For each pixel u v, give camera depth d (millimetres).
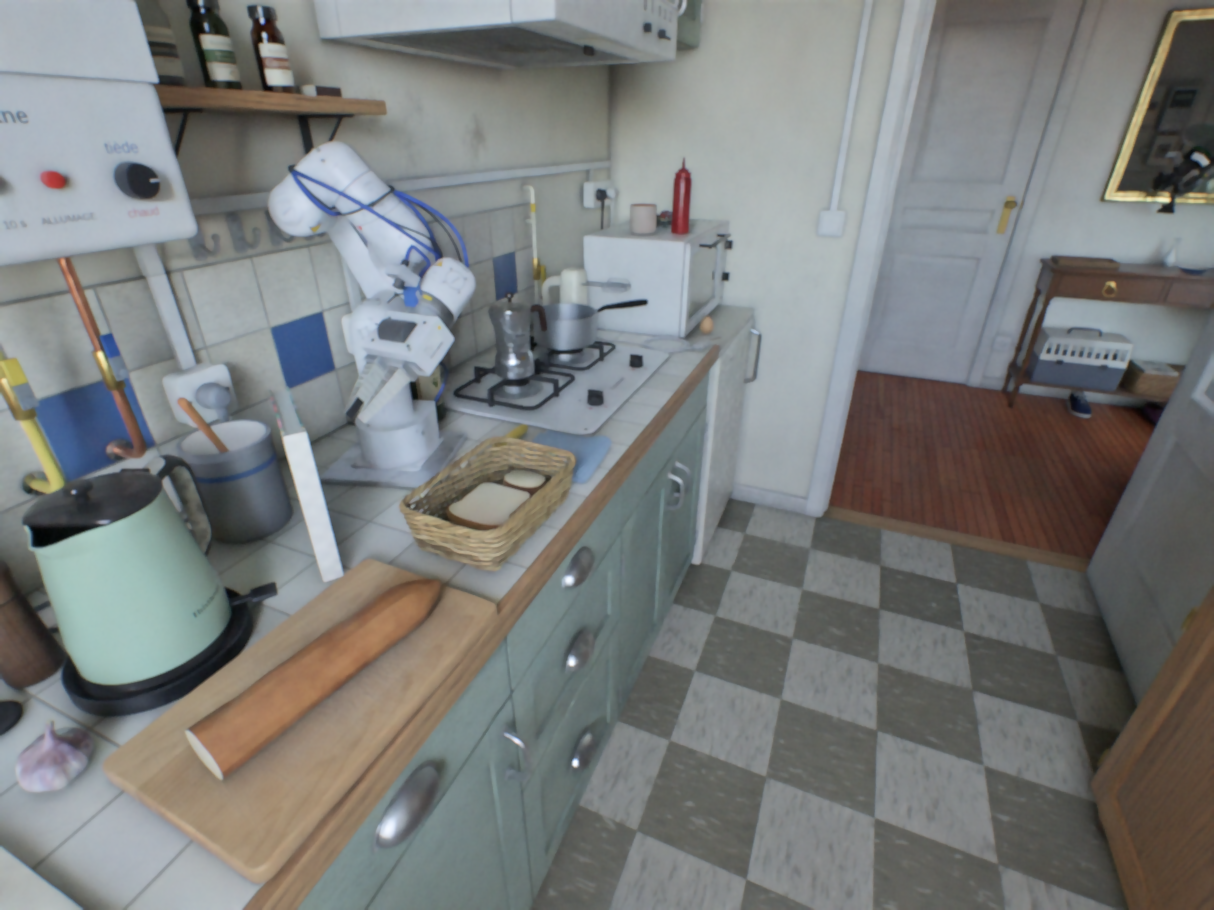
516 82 1572
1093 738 1560
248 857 476
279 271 1027
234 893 471
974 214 3372
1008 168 3218
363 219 874
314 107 895
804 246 2058
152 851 499
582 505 963
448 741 720
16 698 636
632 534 1301
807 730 1584
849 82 1810
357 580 773
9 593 614
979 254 3437
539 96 1685
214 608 666
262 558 846
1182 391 1761
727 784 1453
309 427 1147
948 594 2050
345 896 588
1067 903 1225
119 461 850
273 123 975
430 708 631
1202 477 1588
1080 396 3373
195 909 462
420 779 659
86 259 775
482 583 797
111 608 583
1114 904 1224
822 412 2284
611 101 2108
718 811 1395
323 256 1104
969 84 3137
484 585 793
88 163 576
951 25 3072
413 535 844
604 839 1340
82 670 614
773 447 2429
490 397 1280
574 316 1624
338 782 531
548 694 1028
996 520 2442
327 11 995
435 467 1054
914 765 1495
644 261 1727
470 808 829
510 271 1701
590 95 1964
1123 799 1224
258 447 841
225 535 865
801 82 1859
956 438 3101
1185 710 1090
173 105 720
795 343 2213
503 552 808
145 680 620
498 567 812
